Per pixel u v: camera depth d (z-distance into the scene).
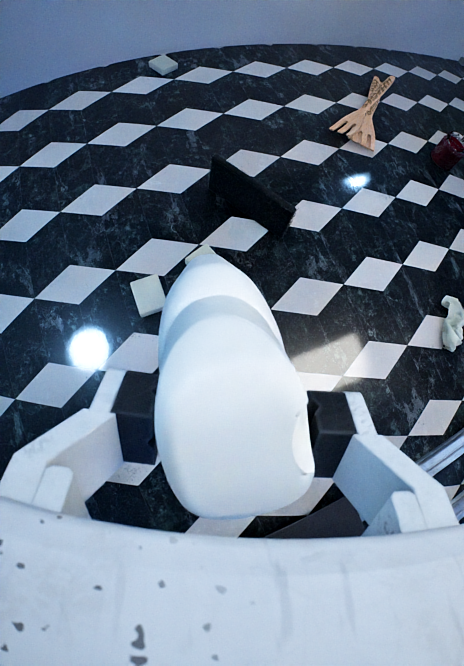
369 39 0.853
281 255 0.609
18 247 0.507
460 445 0.562
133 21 0.573
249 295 0.101
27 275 0.500
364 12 0.742
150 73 0.669
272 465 0.071
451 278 0.686
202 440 0.066
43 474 0.054
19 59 0.512
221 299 0.092
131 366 0.505
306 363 0.567
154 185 0.593
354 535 0.471
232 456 0.068
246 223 0.611
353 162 0.711
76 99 0.610
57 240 0.527
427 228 0.708
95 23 0.533
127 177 0.586
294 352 0.567
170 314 0.098
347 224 0.659
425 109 0.845
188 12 0.607
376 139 0.752
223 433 0.067
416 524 0.059
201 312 0.082
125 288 0.534
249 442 0.068
